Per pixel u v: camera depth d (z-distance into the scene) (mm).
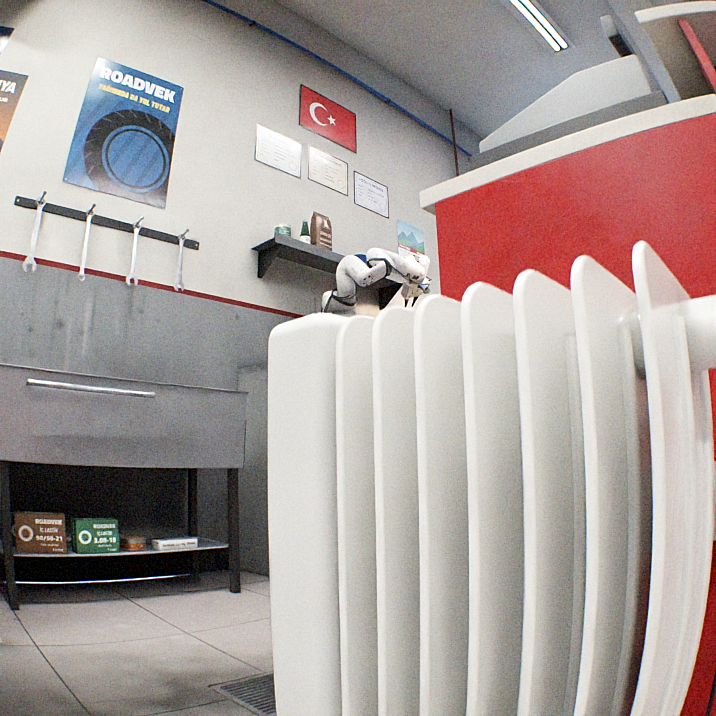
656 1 2585
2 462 1317
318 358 461
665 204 588
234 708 862
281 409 481
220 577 2072
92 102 2044
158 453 1694
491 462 346
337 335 439
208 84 2539
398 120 3736
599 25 3041
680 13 543
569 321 380
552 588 308
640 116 616
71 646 1061
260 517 2198
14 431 1352
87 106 2025
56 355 1849
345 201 3173
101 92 2080
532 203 727
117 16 2146
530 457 308
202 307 2365
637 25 2670
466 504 388
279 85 2913
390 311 421
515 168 753
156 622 1386
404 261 2572
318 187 3023
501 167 770
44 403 1435
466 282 792
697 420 351
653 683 235
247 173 2659
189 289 2328
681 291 366
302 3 3028
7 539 1277
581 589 331
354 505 416
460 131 4404
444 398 387
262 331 2591
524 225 733
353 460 423
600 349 307
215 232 2471
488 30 3274
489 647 319
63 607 1384
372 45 3482
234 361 2449
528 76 3761
